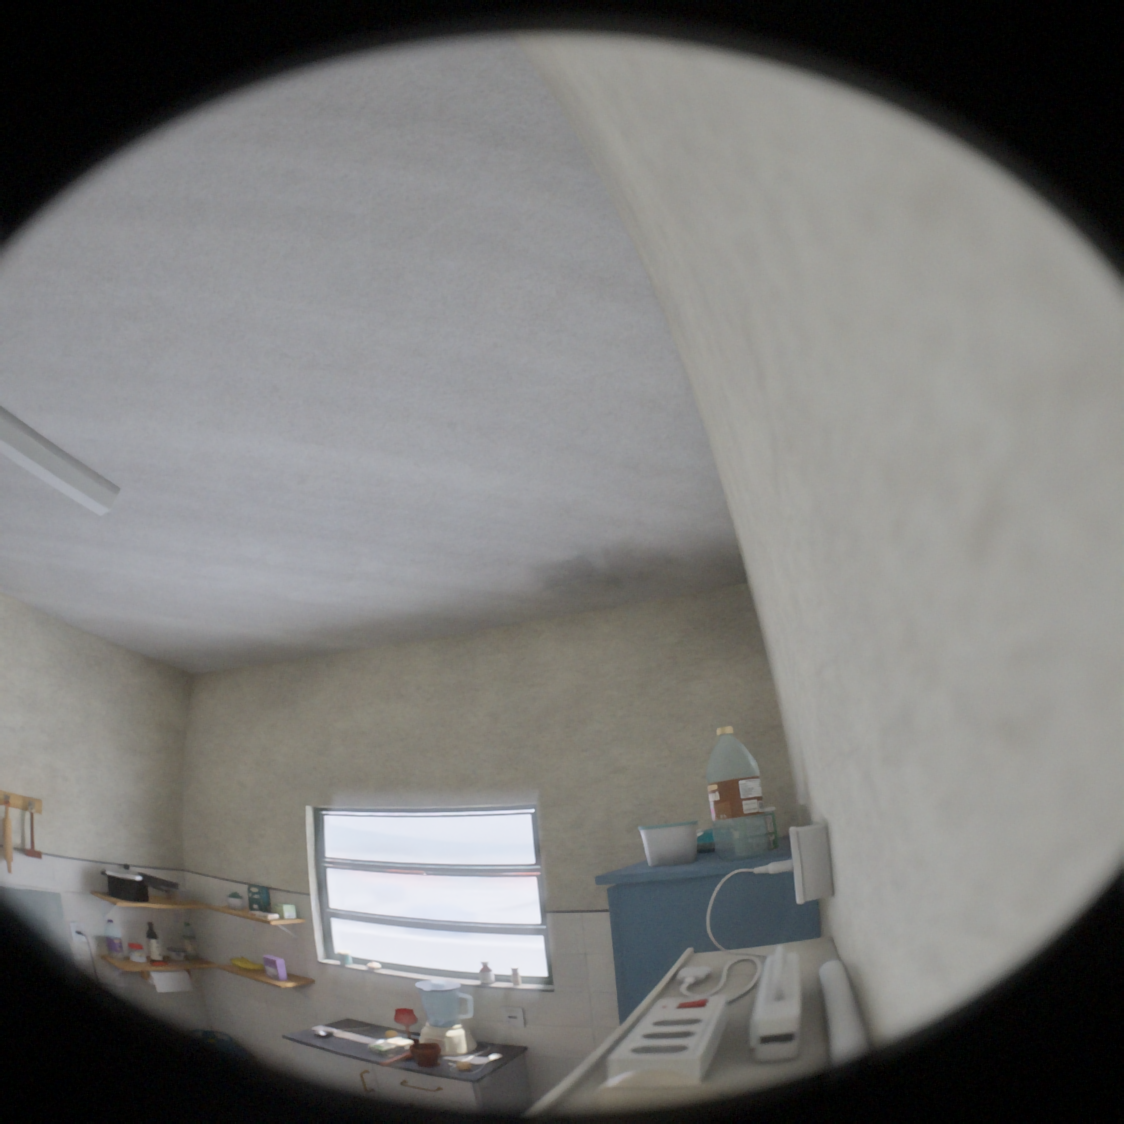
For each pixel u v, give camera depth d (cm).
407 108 52.1
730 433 64.0
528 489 149.8
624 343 104.9
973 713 11.4
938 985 11.0
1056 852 6.3
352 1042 125.3
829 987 31.7
